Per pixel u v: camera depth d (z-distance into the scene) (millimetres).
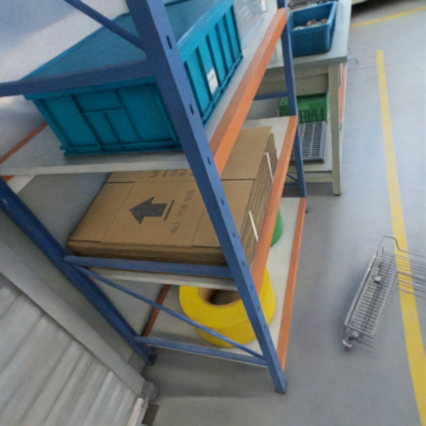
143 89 591
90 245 998
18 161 826
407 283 1346
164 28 451
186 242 886
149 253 940
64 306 966
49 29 1025
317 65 1448
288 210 1781
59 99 660
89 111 658
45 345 937
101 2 1231
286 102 2439
